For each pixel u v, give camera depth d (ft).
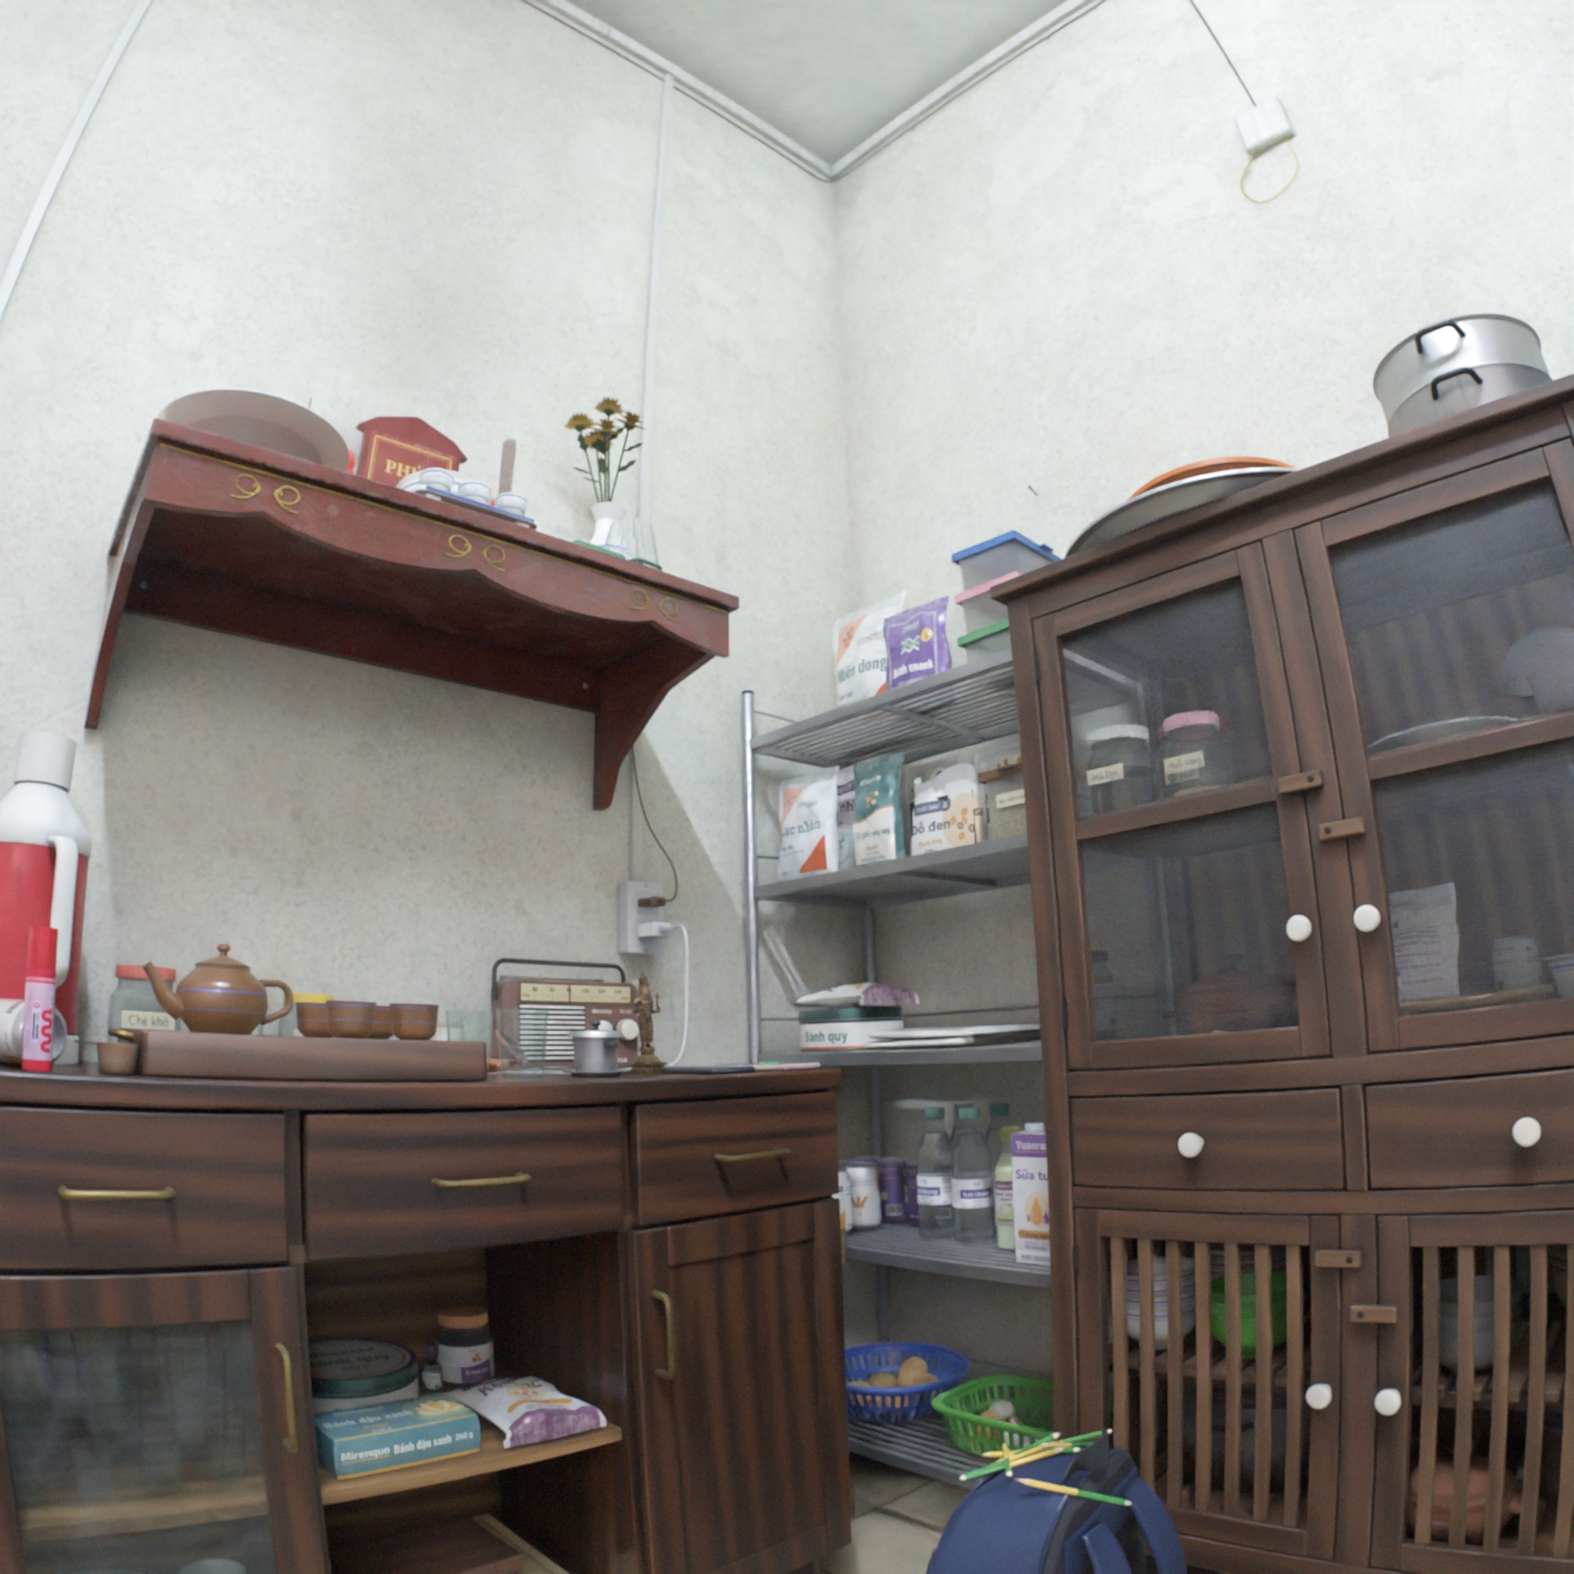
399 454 5.054
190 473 3.326
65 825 3.251
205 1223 2.734
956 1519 2.660
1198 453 5.733
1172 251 5.997
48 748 3.302
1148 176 6.187
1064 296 6.618
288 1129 3.055
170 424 3.250
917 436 7.486
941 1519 4.894
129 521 3.624
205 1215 2.741
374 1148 3.196
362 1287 4.175
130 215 4.228
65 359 3.948
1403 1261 3.021
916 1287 6.342
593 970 5.532
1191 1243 4.525
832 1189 4.606
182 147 4.459
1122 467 6.122
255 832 4.363
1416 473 3.383
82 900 3.331
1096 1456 2.725
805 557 7.435
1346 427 5.050
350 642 4.819
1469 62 4.509
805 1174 4.512
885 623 6.318
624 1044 5.158
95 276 4.078
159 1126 2.709
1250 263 5.568
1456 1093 3.007
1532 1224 2.731
